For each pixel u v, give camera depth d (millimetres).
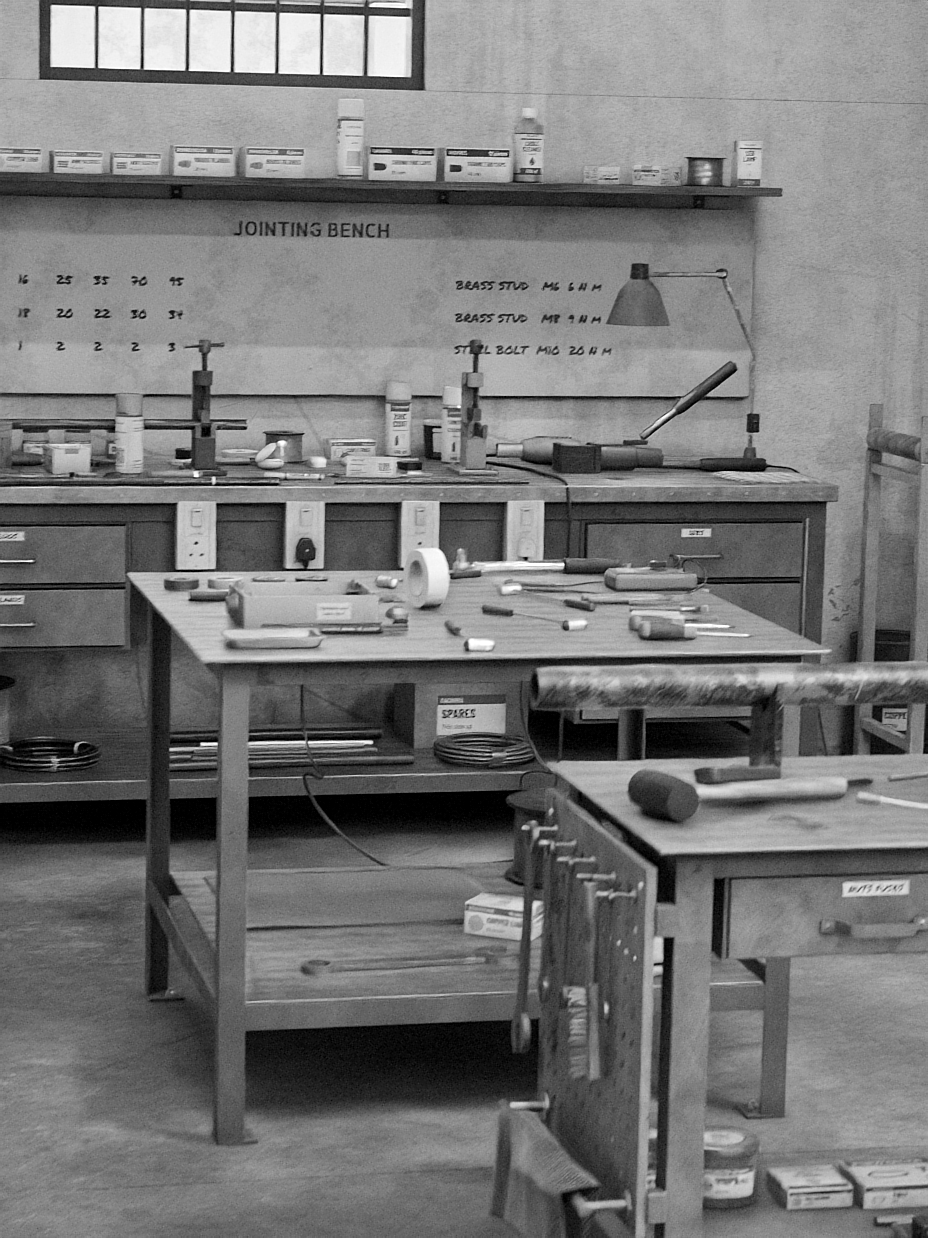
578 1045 4146
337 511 7451
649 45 8211
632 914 4041
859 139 8377
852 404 8484
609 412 8334
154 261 7972
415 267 8126
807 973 6548
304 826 7866
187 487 7332
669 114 8250
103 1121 5447
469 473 7732
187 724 8203
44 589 7324
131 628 8132
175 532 7369
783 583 7722
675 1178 4040
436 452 8096
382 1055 5881
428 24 8072
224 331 8039
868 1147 5399
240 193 8028
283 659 5187
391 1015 5363
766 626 5662
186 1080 5697
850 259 8422
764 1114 5546
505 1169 4404
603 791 4298
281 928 5813
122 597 7356
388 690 8312
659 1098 4064
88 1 7928
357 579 6166
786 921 4031
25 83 7866
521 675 5325
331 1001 5338
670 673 4338
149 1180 5141
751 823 4112
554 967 4437
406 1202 5060
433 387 8184
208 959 6551
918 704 7926
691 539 7650
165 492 7322
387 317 8129
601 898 4187
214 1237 4878
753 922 4021
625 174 8248
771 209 8351
